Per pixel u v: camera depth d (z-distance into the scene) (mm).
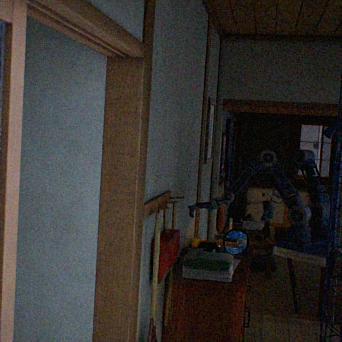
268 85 4630
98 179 2005
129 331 2023
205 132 4095
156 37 2168
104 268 2018
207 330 2756
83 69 1993
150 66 2048
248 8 3684
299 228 2870
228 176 6440
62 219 2043
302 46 4556
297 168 3292
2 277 1084
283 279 5962
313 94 4559
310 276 6164
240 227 6807
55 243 2054
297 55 4568
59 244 2051
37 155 2049
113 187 1994
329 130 2871
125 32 1685
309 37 4513
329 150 8241
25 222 2075
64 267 2052
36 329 2090
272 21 4050
